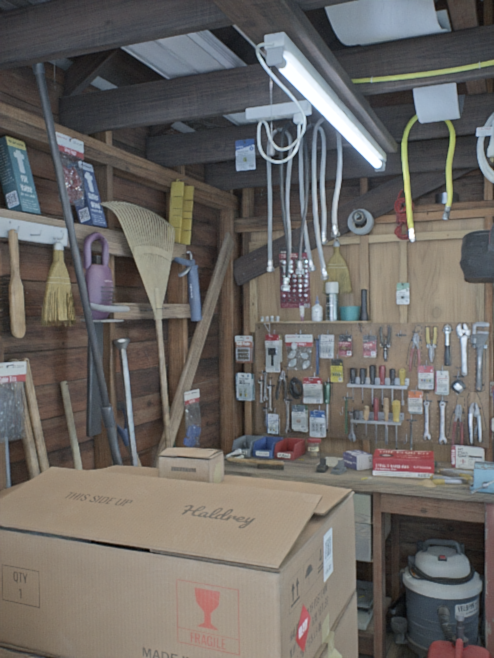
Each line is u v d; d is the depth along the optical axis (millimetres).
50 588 1215
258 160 3393
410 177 3260
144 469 1680
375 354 3304
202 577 1088
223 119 3377
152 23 1533
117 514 1255
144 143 2942
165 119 2219
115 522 1225
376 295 3397
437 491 2733
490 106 2389
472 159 2992
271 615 1041
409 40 1901
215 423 3641
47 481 1433
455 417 3184
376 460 2960
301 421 3458
